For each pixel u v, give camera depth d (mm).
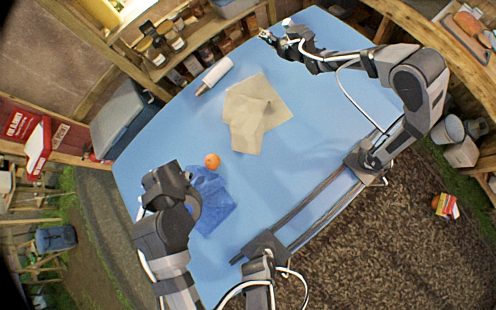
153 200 196
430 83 180
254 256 416
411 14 722
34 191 802
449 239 1157
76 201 1251
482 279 985
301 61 462
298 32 380
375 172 554
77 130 631
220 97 666
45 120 401
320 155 602
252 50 726
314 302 1079
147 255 143
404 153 1383
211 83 643
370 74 263
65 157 621
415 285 1067
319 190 556
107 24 371
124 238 1183
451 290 1005
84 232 1157
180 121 644
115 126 637
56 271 924
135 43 695
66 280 926
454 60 703
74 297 872
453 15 667
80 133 659
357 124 629
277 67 697
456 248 1125
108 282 1021
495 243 1080
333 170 588
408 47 213
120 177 583
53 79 415
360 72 688
